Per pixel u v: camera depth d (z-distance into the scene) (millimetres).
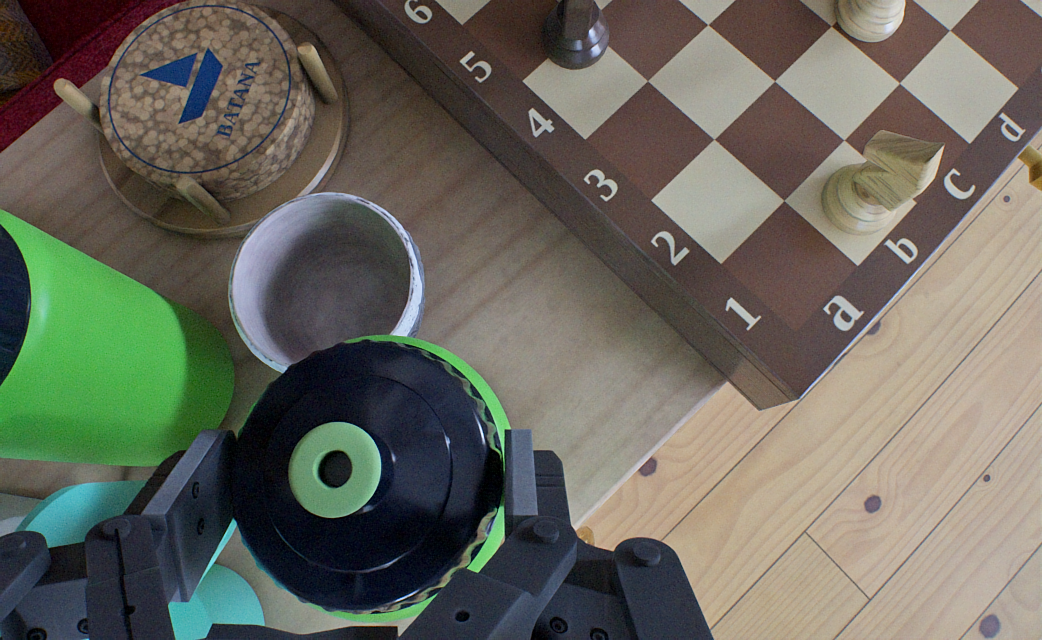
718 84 322
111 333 241
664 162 314
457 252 362
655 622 124
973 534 979
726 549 985
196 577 164
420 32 332
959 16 327
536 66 327
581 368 346
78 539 166
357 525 168
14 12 648
